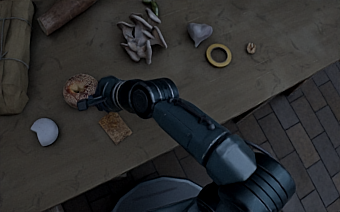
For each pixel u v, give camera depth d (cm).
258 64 78.7
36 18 76.8
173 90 48.3
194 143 40.2
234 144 38.1
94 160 65.7
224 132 39.8
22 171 62.9
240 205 35.4
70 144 66.3
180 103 43.0
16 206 60.0
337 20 88.4
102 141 67.4
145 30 72.9
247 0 86.2
